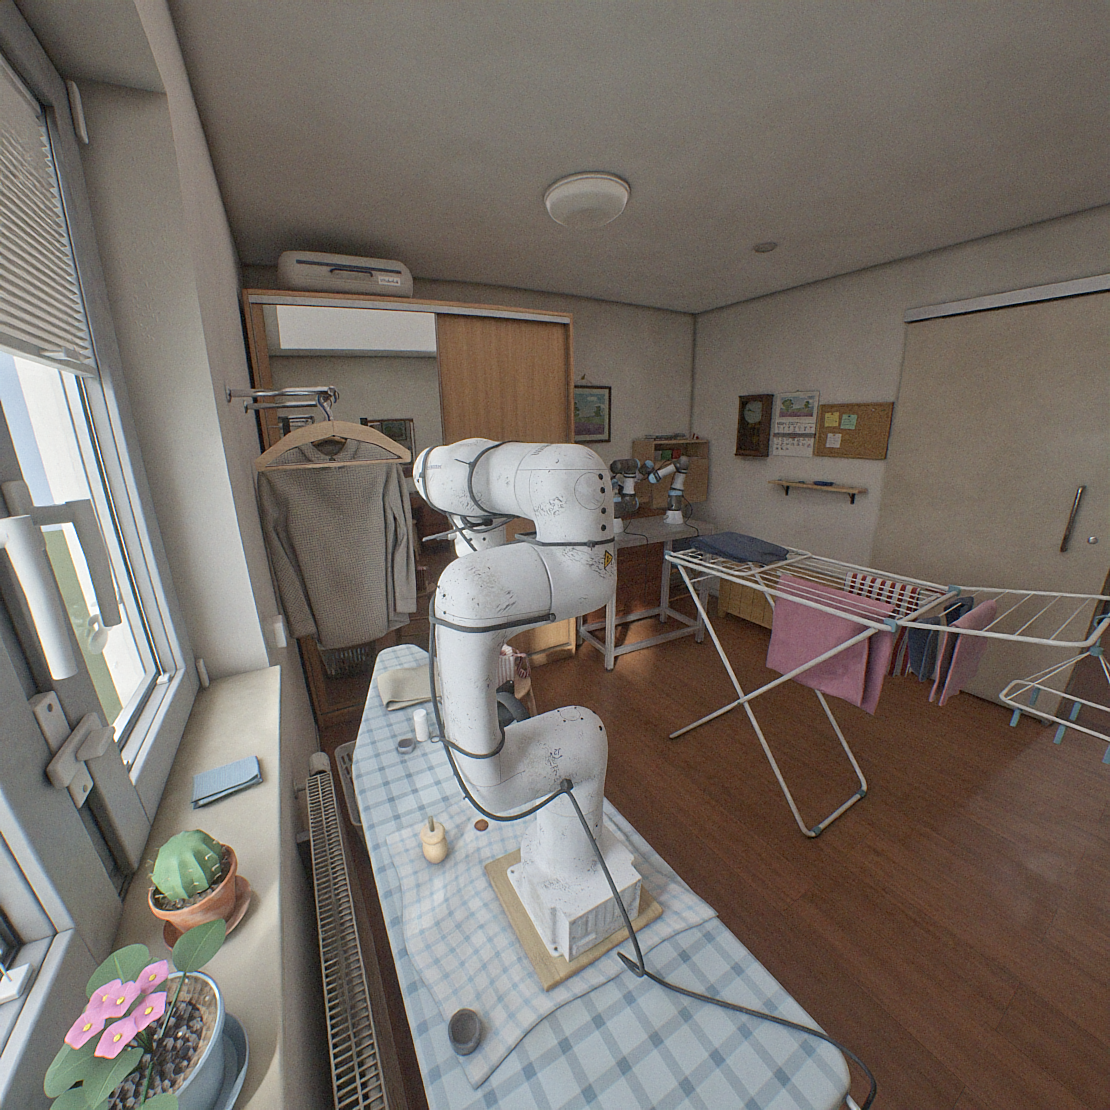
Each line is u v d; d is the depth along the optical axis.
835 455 2.744
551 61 0.990
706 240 2.069
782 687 2.450
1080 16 0.823
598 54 0.972
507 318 2.229
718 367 3.430
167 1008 0.312
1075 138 1.210
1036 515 1.917
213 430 0.832
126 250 0.703
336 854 0.754
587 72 1.027
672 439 3.597
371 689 1.057
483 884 0.573
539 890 0.480
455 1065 0.389
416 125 1.200
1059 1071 0.862
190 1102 0.272
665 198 1.667
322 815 0.838
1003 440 1.981
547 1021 0.422
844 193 1.597
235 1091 0.302
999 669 2.120
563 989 0.448
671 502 2.840
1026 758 1.779
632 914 0.503
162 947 0.411
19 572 0.305
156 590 0.754
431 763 0.808
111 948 0.408
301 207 1.612
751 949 1.177
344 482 1.467
